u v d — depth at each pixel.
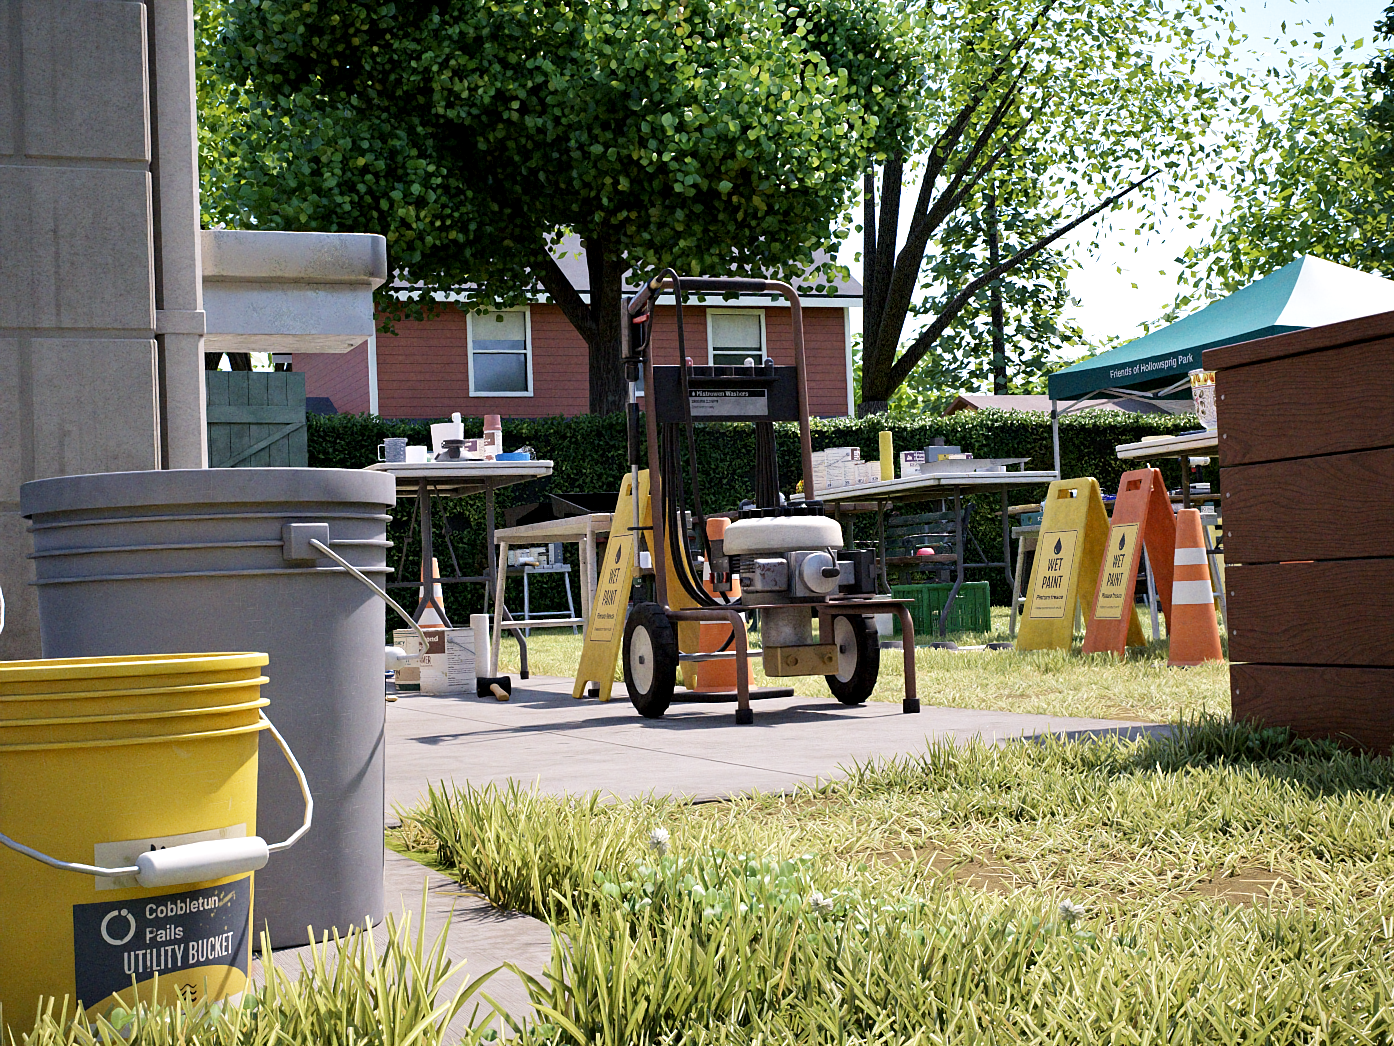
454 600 15.669
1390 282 16.177
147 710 1.176
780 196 15.142
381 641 1.681
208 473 1.544
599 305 17.117
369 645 1.651
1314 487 2.720
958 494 8.566
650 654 4.387
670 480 4.590
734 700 4.895
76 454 2.349
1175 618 5.591
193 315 2.473
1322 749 2.718
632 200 15.263
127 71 2.390
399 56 15.808
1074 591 6.365
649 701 4.351
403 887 1.889
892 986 1.148
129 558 1.552
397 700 5.698
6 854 1.157
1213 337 15.471
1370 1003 1.172
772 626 4.275
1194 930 1.306
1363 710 2.639
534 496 15.948
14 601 2.316
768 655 4.237
